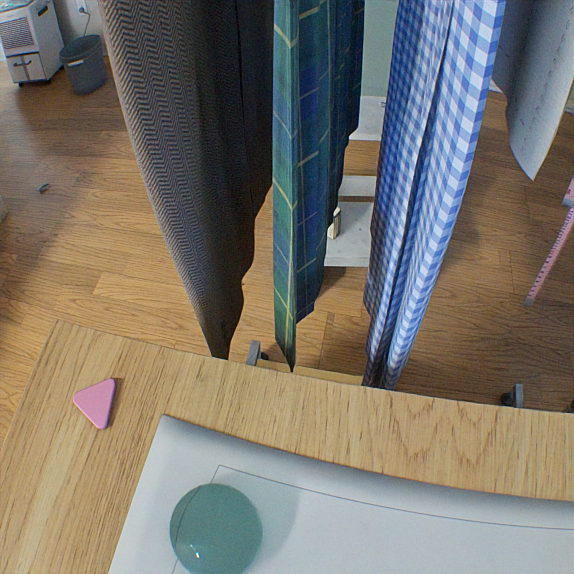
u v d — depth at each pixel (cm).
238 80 47.0
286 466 33.9
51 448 34.3
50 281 160.3
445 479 32.8
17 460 33.4
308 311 49.1
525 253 163.8
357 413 36.3
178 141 32.2
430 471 33.3
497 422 35.2
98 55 227.8
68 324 41.4
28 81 247.5
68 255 167.4
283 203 33.7
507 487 31.9
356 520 31.3
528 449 33.6
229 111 47.0
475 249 165.1
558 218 174.8
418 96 31.7
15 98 246.4
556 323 145.5
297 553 30.1
